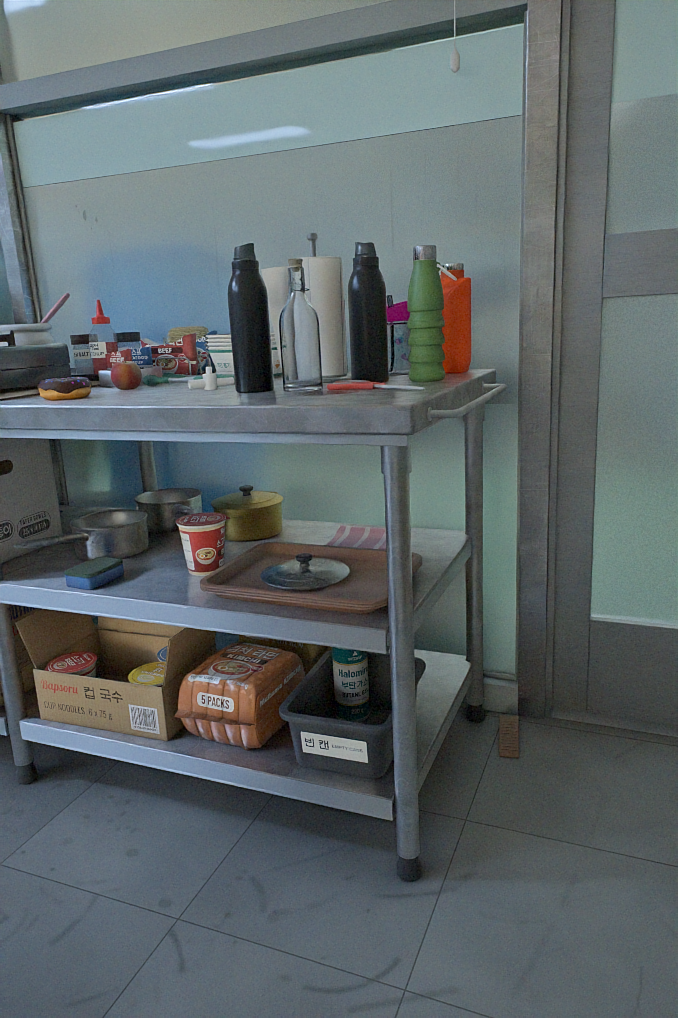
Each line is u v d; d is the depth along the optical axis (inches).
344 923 48.47
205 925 48.90
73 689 61.10
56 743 62.21
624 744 66.42
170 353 68.67
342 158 198.96
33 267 82.70
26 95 75.74
